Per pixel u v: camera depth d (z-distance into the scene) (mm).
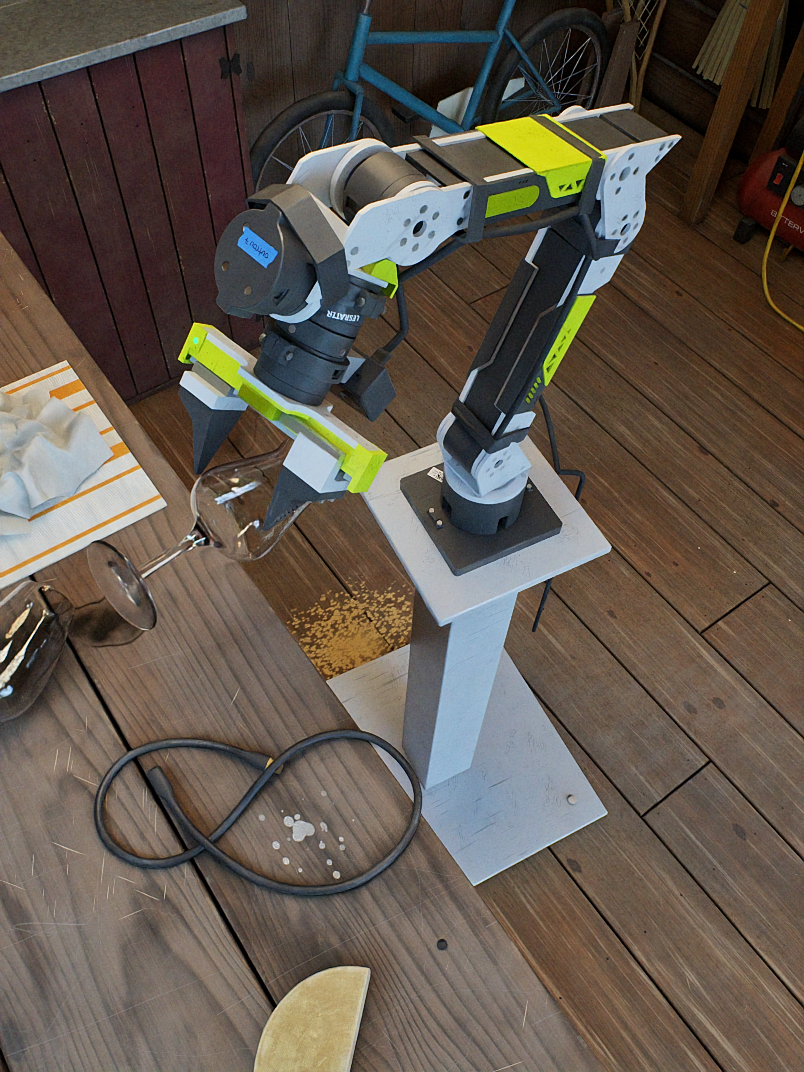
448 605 966
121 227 1858
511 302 816
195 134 1811
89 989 690
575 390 2304
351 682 1806
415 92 2617
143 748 793
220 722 816
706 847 1652
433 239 599
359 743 809
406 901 733
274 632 871
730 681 1846
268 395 626
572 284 766
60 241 1797
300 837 760
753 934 1569
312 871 745
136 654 853
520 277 802
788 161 2398
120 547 921
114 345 2065
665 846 1660
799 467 2180
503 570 993
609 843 1651
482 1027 683
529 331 814
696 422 2254
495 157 631
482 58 2679
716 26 2696
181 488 967
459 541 996
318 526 2037
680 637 1902
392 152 589
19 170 1646
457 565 978
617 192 700
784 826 1679
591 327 2441
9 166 1630
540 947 1547
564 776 1708
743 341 2427
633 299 2511
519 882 1607
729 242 2669
